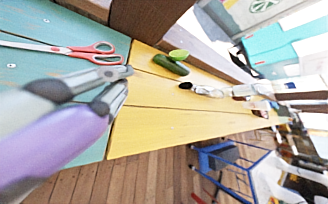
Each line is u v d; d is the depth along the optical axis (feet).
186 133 0.907
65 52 0.540
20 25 0.488
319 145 22.894
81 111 0.169
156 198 3.403
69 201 2.330
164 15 0.652
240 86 1.279
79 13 0.704
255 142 10.073
